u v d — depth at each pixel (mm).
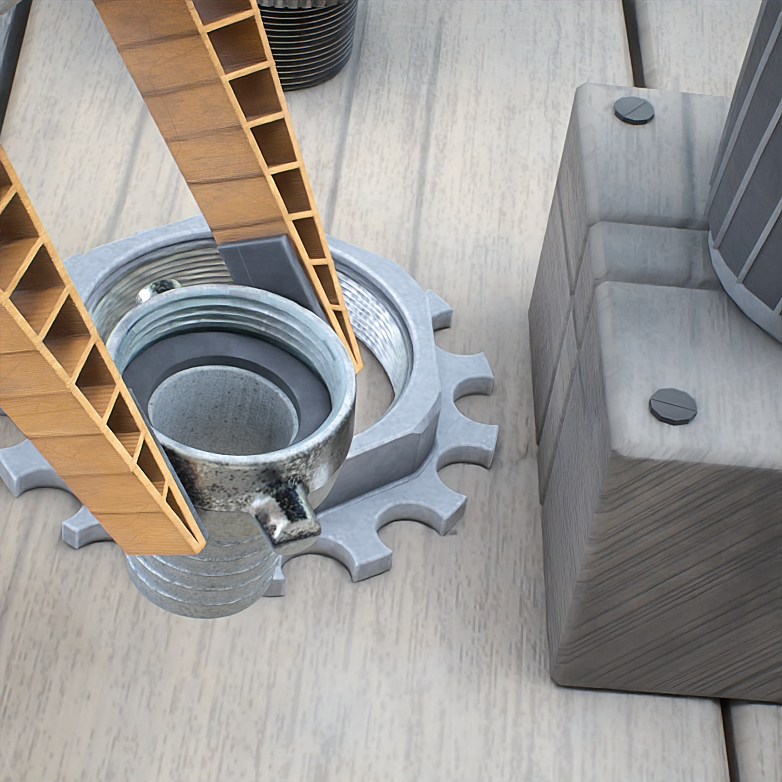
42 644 479
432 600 502
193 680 477
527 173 627
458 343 569
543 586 510
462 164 627
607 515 448
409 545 514
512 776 468
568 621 473
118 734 464
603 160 505
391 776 464
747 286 461
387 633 493
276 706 474
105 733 463
